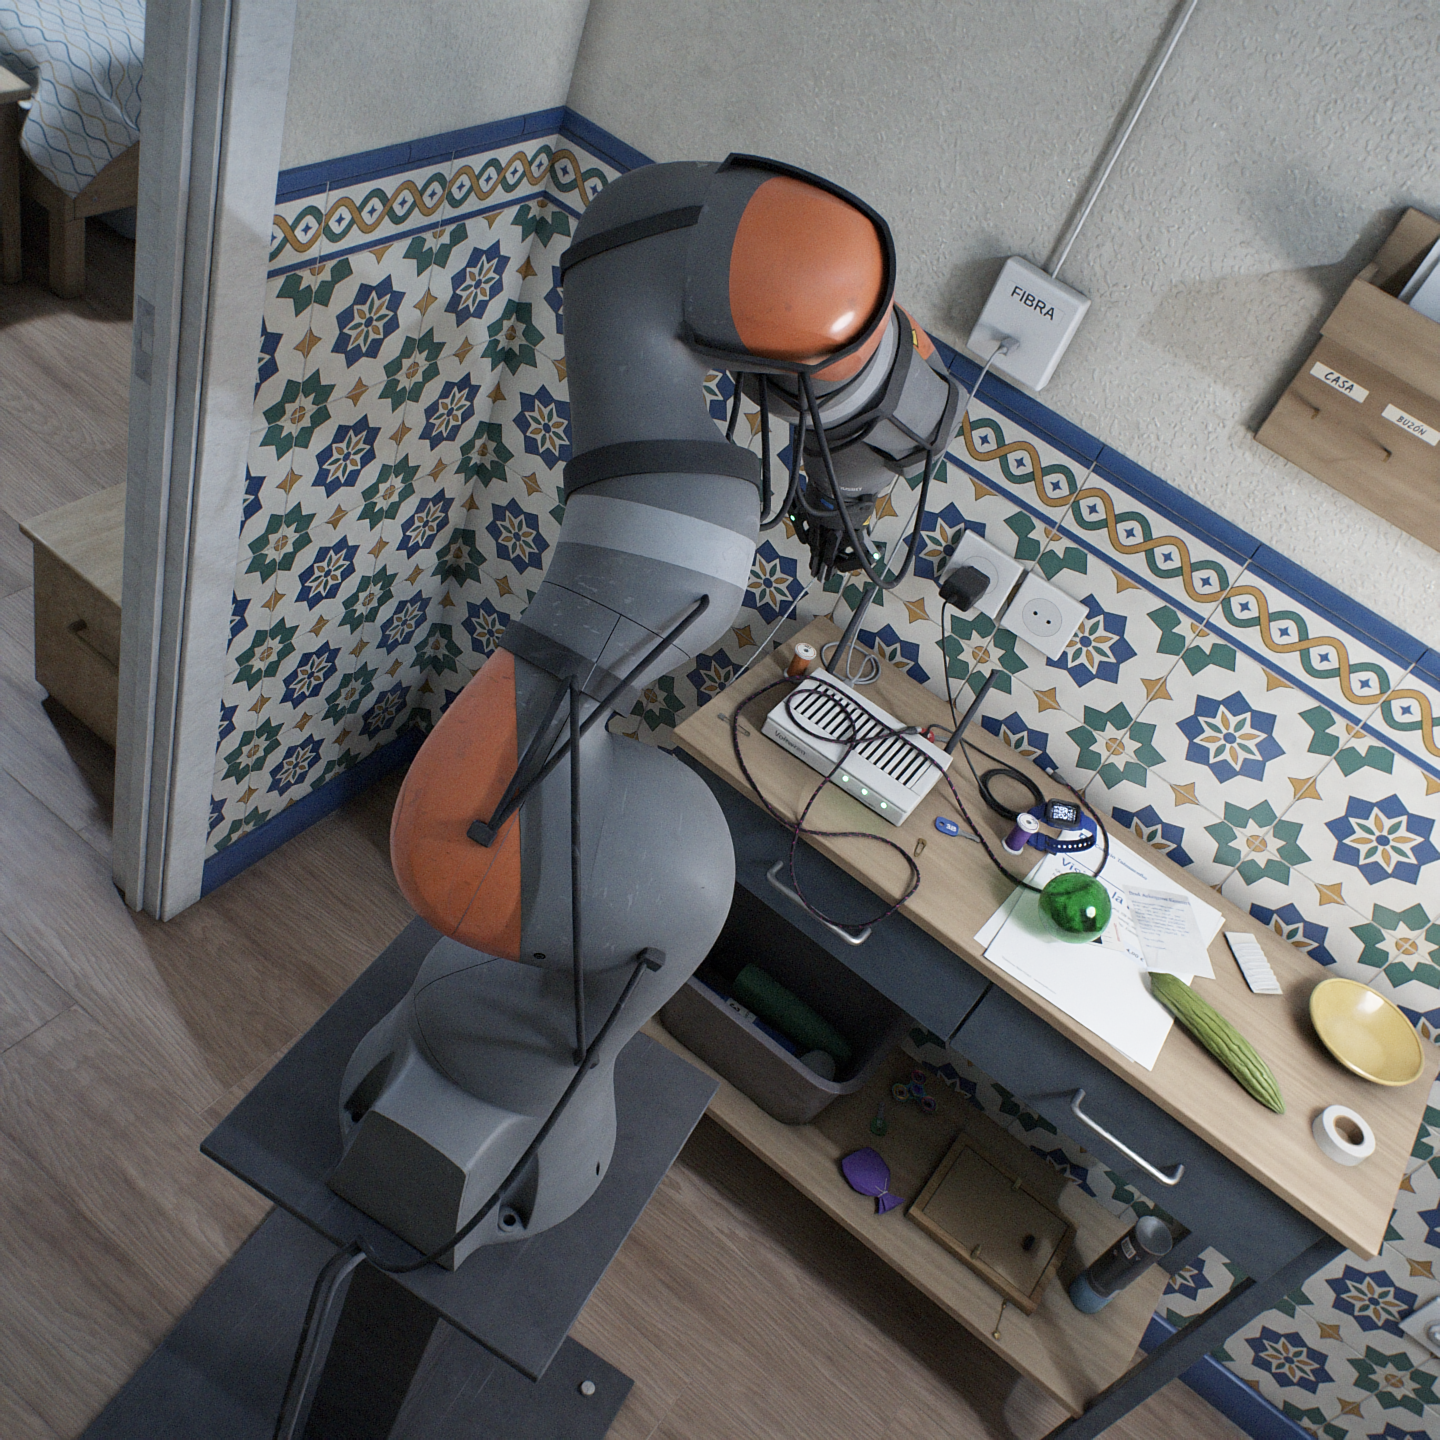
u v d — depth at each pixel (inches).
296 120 57.55
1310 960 68.71
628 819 37.39
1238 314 58.14
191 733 77.67
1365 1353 78.85
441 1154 41.93
